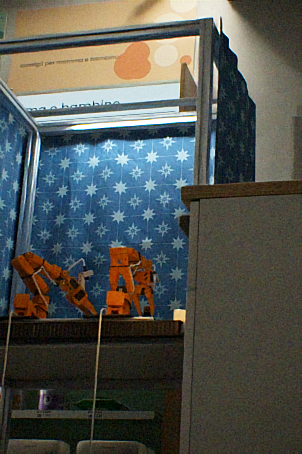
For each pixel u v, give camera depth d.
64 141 3.881
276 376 1.791
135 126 3.753
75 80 4.575
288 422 1.756
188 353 1.853
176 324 2.729
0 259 3.583
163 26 3.128
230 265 1.890
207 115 2.969
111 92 4.273
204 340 1.850
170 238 3.603
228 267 1.889
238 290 1.868
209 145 2.961
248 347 1.823
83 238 3.710
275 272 1.861
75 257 3.687
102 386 3.406
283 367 1.793
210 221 1.933
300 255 1.860
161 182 3.691
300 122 2.218
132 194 3.715
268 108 4.274
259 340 1.823
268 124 4.247
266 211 1.909
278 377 1.789
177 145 3.731
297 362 1.789
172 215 3.633
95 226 3.702
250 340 1.827
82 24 4.677
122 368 3.232
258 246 1.888
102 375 3.354
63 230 3.733
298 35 4.362
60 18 4.724
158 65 4.485
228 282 1.879
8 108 3.670
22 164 3.831
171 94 4.190
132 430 3.911
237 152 3.300
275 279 1.856
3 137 3.671
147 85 4.239
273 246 1.880
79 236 3.714
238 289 1.868
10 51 3.282
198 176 2.910
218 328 1.852
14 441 3.603
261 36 4.410
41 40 3.244
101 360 3.138
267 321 1.831
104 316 2.831
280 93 4.284
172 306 3.512
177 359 3.065
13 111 3.692
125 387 3.383
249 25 4.447
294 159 2.188
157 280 3.189
